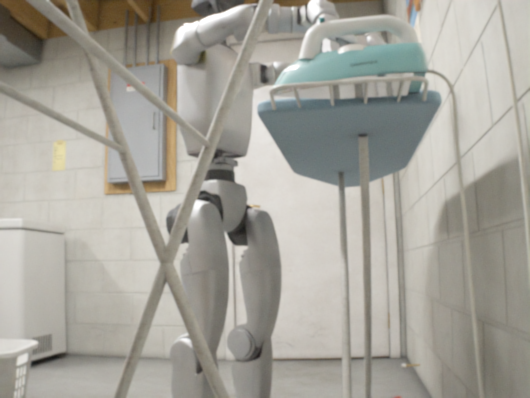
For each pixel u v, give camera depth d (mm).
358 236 3081
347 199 3122
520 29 819
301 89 941
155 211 3297
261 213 1393
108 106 572
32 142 3517
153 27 3485
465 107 1275
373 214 3085
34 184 3468
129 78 344
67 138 3474
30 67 3609
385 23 947
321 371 2673
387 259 3032
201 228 1168
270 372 1363
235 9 1148
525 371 865
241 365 1357
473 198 1250
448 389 1620
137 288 3247
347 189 3130
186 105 1313
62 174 3441
